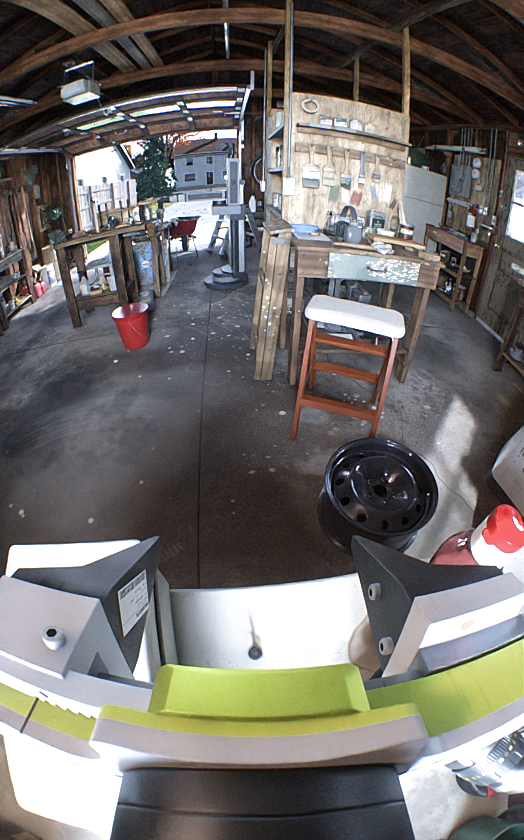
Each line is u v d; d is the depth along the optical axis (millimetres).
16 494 1329
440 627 63
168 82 2622
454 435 1683
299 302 1588
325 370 1740
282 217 1692
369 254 1350
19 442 1589
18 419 1734
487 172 2000
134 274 2726
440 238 2913
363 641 352
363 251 1341
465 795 143
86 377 2039
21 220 2965
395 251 1441
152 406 1815
